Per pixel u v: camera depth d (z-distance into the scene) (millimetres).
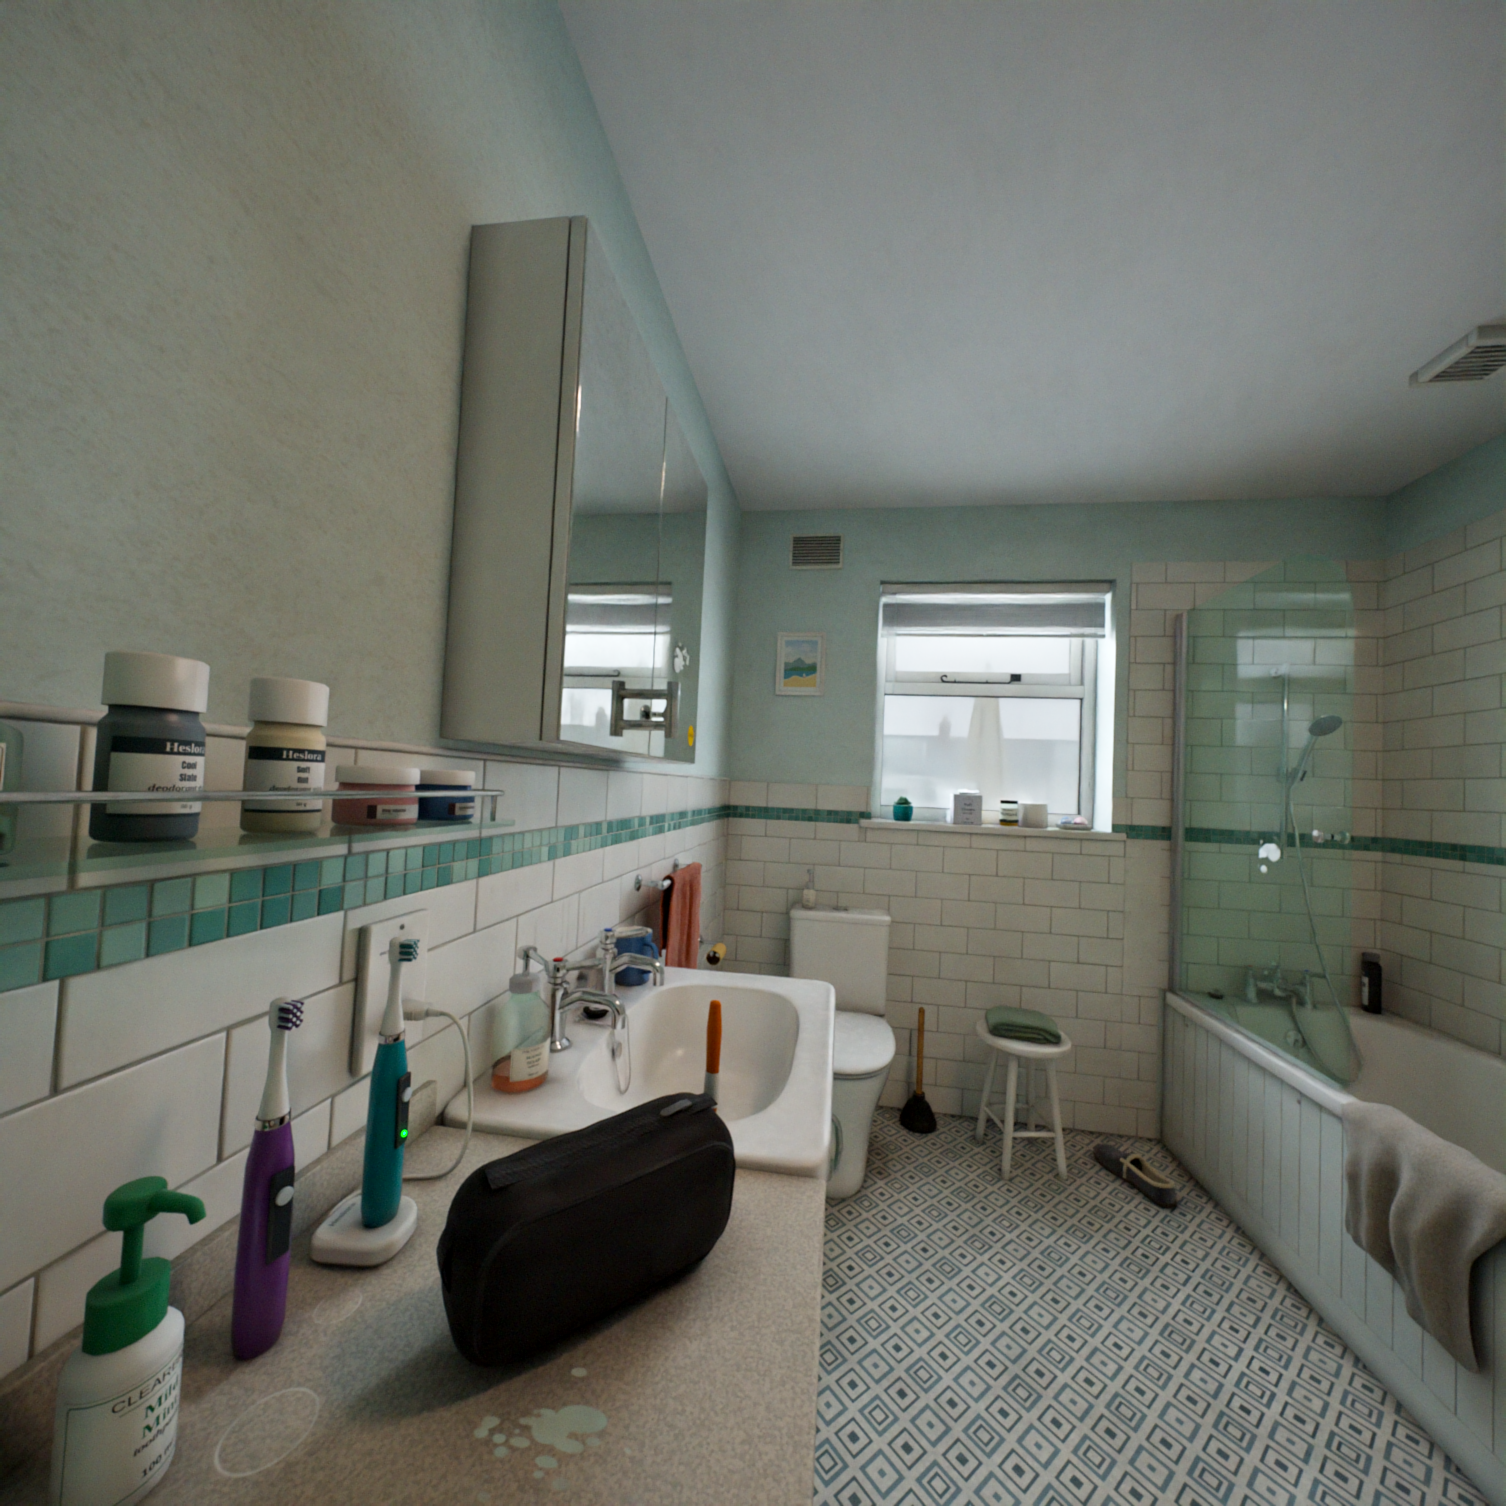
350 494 550
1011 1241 1627
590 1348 416
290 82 477
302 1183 504
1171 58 912
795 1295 467
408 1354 406
